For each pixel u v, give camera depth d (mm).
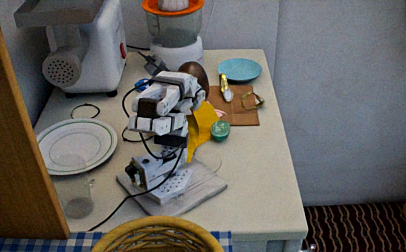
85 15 775
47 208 557
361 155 1649
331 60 1377
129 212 748
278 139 902
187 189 776
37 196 542
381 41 1330
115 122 964
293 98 1474
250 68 1133
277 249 770
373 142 1606
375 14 1270
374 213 1786
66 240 602
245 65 1142
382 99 1477
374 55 1363
